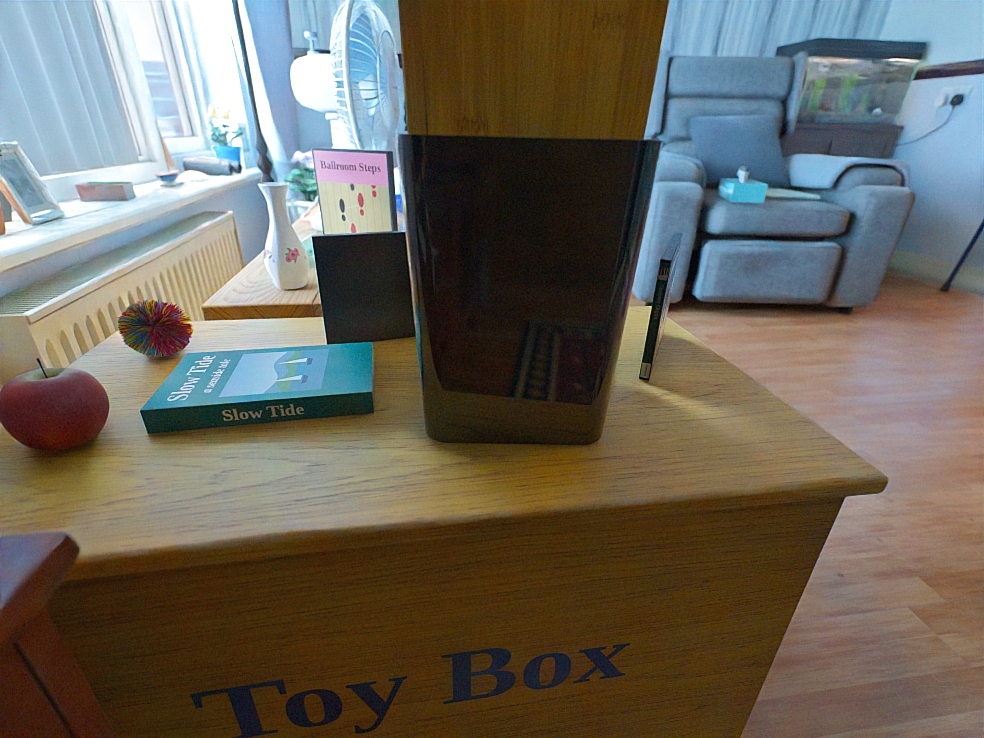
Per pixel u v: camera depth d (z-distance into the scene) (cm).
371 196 74.7
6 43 96.7
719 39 264.3
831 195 199.2
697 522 37.9
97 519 31.1
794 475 36.6
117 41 138.1
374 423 41.6
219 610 33.9
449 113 31.9
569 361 35.6
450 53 30.1
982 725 63.4
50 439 35.4
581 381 36.4
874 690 66.8
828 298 200.5
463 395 36.9
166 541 29.6
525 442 39.0
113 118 126.0
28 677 22.6
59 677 24.4
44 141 104.6
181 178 149.2
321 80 102.4
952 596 80.7
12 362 69.0
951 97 242.9
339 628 36.7
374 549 33.8
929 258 255.6
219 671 36.6
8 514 31.4
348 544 31.1
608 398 38.1
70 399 35.6
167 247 105.7
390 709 42.2
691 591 41.7
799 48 250.2
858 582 82.5
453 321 34.0
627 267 32.5
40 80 102.6
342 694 40.2
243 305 66.7
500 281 32.7
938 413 133.5
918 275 260.7
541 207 30.5
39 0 103.8
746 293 192.2
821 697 65.7
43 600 21.5
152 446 38.0
